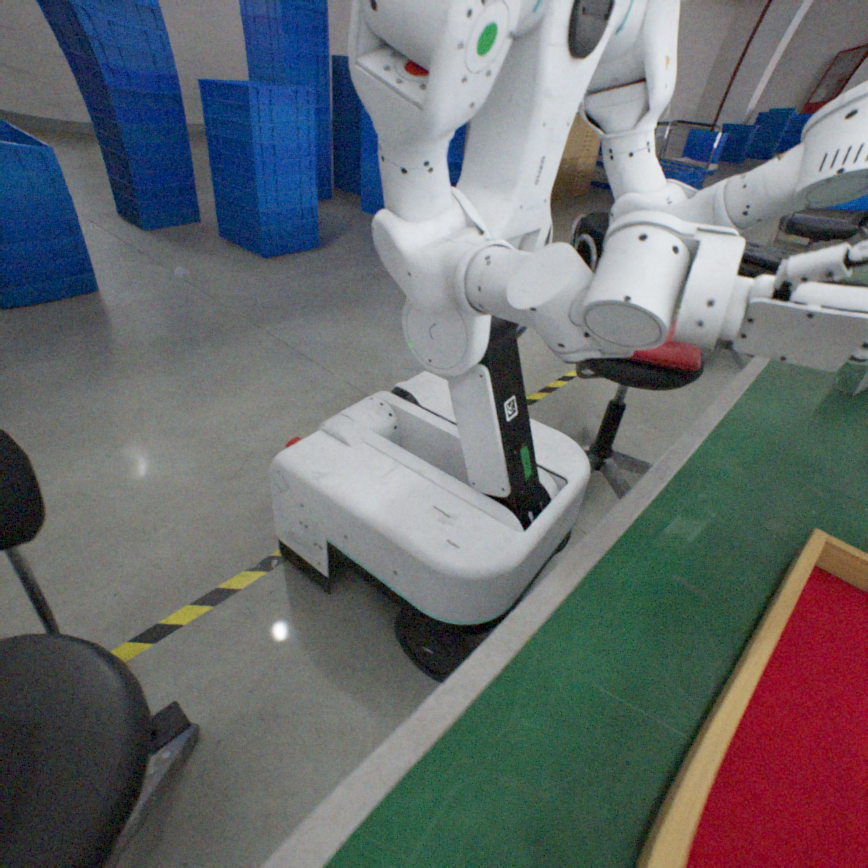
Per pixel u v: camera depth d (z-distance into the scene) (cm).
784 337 39.5
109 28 287.8
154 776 82.2
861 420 60.2
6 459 45.3
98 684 52.9
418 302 67.9
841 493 48.5
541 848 24.3
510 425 92.4
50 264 234.0
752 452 53.0
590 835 24.9
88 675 53.5
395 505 94.6
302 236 321.5
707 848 24.7
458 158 502.3
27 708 50.8
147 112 311.9
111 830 45.2
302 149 296.1
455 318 78.5
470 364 81.3
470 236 65.7
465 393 91.1
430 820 24.9
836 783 27.8
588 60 65.1
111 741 48.8
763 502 46.6
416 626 100.1
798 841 25.7
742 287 39.1
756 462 51.6
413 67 53.2
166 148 328.3
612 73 76.0
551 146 69.5
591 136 519.3
